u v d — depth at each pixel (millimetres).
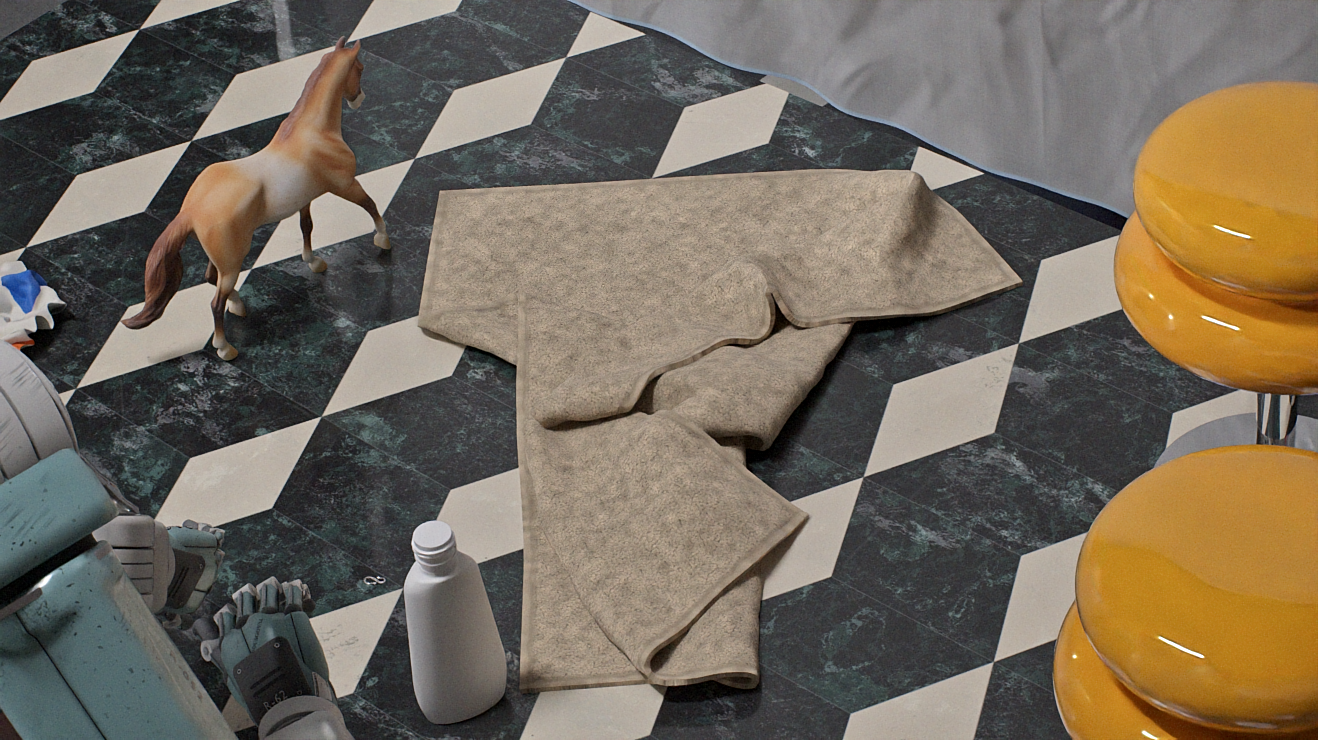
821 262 1911
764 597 1686
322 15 2251
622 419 1793
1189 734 1293
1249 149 1538
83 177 2104
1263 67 1773
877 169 2016
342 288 1964
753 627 1653
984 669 1623
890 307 1866
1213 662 1255
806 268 1910
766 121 2076
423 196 2042
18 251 2037
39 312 1948
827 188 1990
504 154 2074
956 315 1878
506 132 2096
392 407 1858
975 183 1992
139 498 1809
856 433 1795
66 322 1964
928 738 1585
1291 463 1341
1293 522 1304
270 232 2025
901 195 1912
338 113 1918
